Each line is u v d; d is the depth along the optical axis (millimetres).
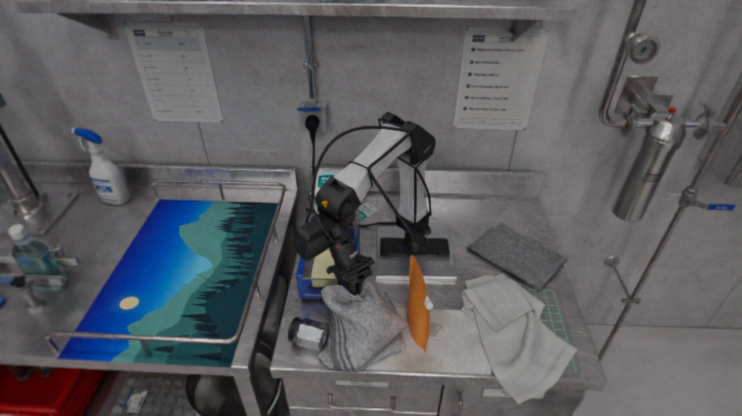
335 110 1471
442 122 1480
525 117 1453
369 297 1076
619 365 2032
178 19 1311
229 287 1250
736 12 1231
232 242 1388
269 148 1571
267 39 1337
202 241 1391
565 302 1215
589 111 1433
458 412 1133
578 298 1978
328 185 961
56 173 1595
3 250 1357
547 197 1648
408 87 1411
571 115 1444
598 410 1872
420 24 1292
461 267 1313
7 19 1330
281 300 1705
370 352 1037
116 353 1089
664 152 1230
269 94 1446
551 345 1105
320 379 1080
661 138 1206
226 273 1290
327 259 1188
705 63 1321
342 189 960
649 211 1667
